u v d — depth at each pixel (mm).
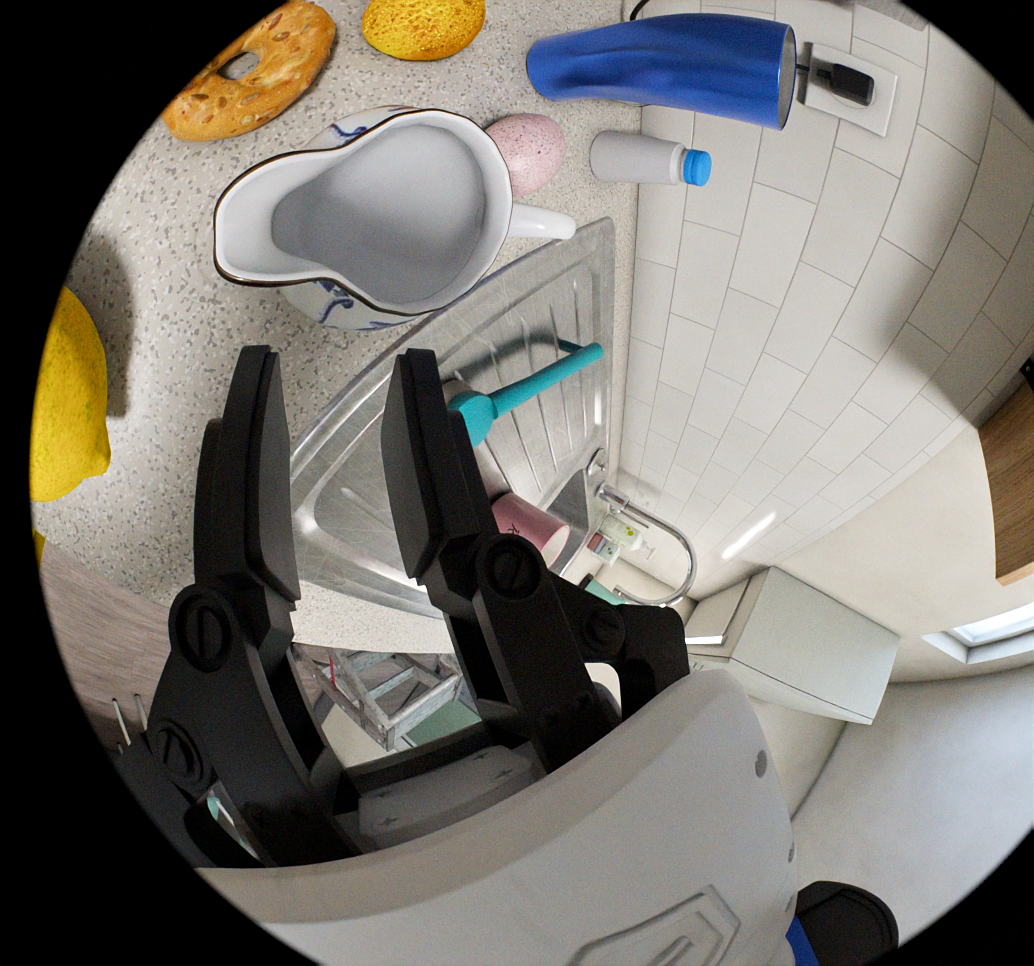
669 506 931
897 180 124
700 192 272
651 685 59
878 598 639
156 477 58
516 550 51
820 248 245
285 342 114
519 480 455
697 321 430
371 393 185
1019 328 108
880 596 627
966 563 356
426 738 2059
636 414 691
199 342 65
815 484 523
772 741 1142
